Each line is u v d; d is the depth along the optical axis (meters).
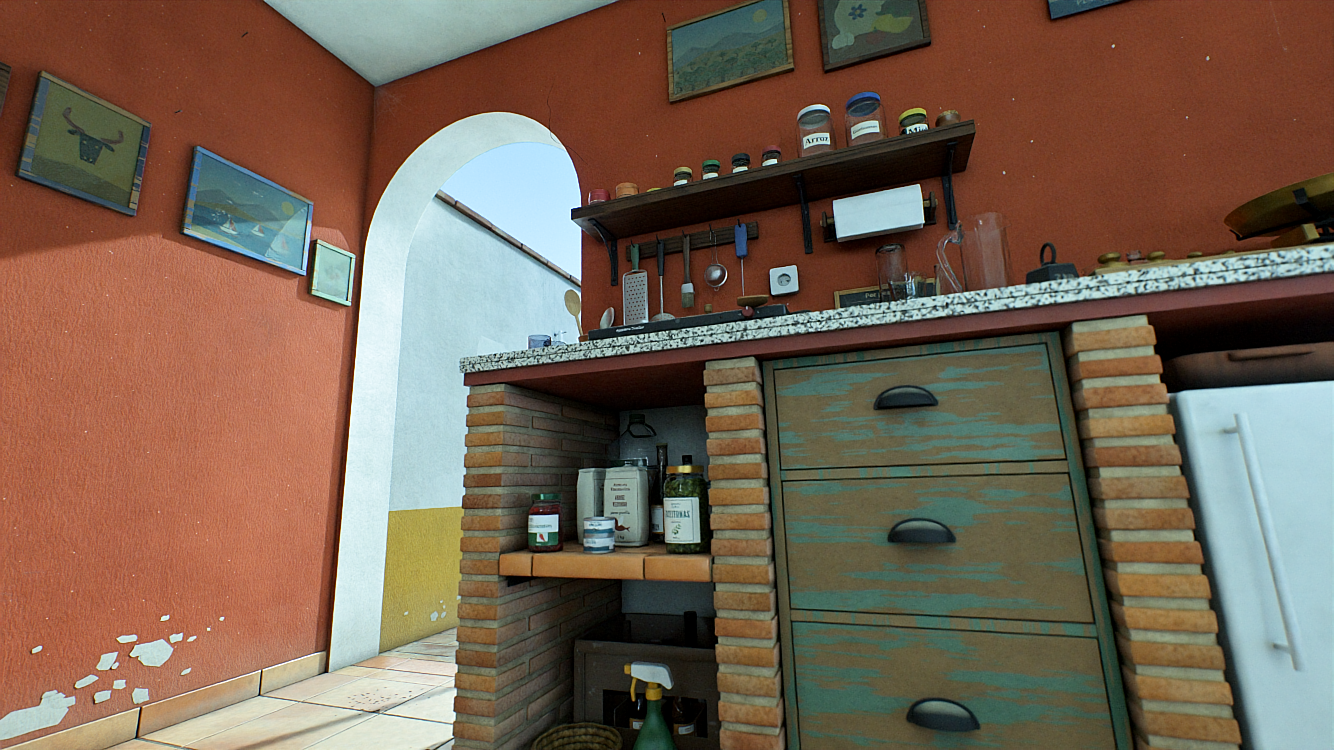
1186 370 0.892
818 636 0.967
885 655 0.926
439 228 2.820
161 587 1.604
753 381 1.051
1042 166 1.489
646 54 2.020
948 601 0.908
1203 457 0.797
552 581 1.353
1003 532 0.899
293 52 2.162
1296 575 0.741
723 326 1.072
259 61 2.031
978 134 1.562
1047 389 0.913
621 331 1.178
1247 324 0.937
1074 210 1.443
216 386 1.791
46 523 1.398
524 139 2.414
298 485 2.009
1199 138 1.375
